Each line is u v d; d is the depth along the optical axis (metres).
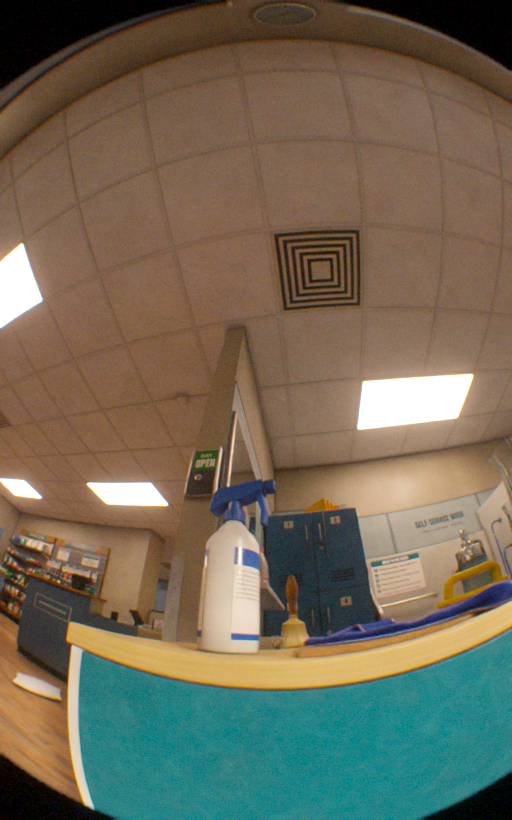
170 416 2.396
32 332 1.670
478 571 0.348
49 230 1.117
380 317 1.741
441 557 1.853
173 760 0.061
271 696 0.111
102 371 2.022
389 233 1.311
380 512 2.370
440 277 1.469
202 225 1.309
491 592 0.159
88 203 1.065
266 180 1.119
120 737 0.069
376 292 1.611
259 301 1.685
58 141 0.607
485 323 1.670
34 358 1.854
